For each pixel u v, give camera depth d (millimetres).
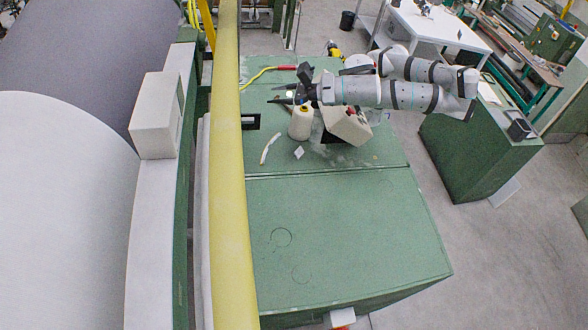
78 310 601
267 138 1306
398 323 1668
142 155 599
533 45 4076
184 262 647
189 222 1957
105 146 936
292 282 922
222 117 303
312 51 3560
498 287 1859
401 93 935
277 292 895
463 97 866
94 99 943
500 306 1756
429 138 2637
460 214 2274
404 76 1060
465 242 2103
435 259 1024
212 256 218
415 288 1018
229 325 180
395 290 935
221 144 280
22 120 697
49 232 623
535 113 2988
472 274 1924
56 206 675
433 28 2743
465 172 2158
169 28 1445
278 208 1094
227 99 322
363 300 945
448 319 1693
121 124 1047
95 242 758
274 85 1552
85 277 672
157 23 1350
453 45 2679
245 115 1246
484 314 1716
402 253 1030
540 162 2906
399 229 1094
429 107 919
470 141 2082
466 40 2741
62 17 951
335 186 1189
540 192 2577
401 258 1016
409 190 1222
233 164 269
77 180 775
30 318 471
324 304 885
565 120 2769
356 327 1638
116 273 811
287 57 1747
